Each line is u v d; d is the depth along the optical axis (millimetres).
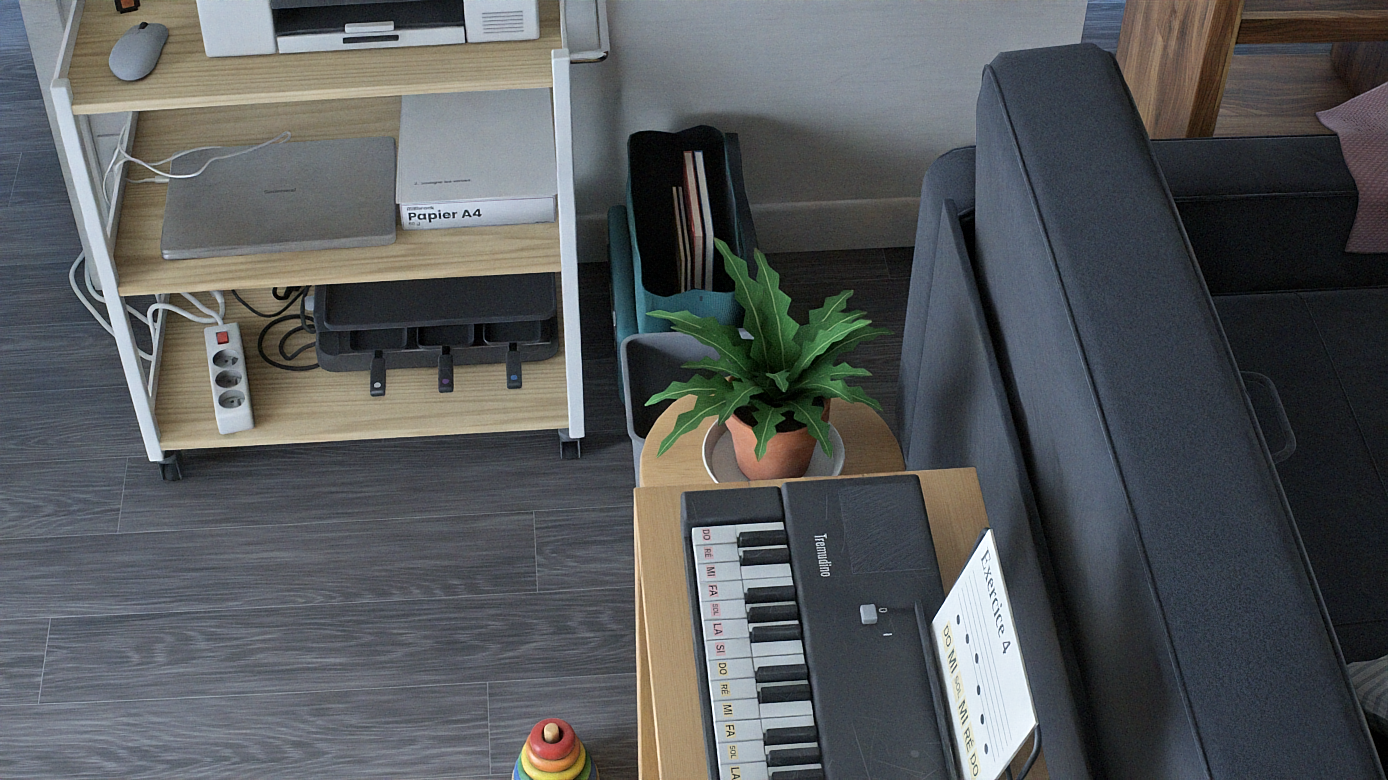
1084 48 2264
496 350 2930
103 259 2574
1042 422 2123
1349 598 2265
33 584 2804
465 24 2458
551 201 2688
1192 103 2700
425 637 2760
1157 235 2039
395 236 2683
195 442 2851
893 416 3070
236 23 2413
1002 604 1715
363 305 2892
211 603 2791
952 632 1810
